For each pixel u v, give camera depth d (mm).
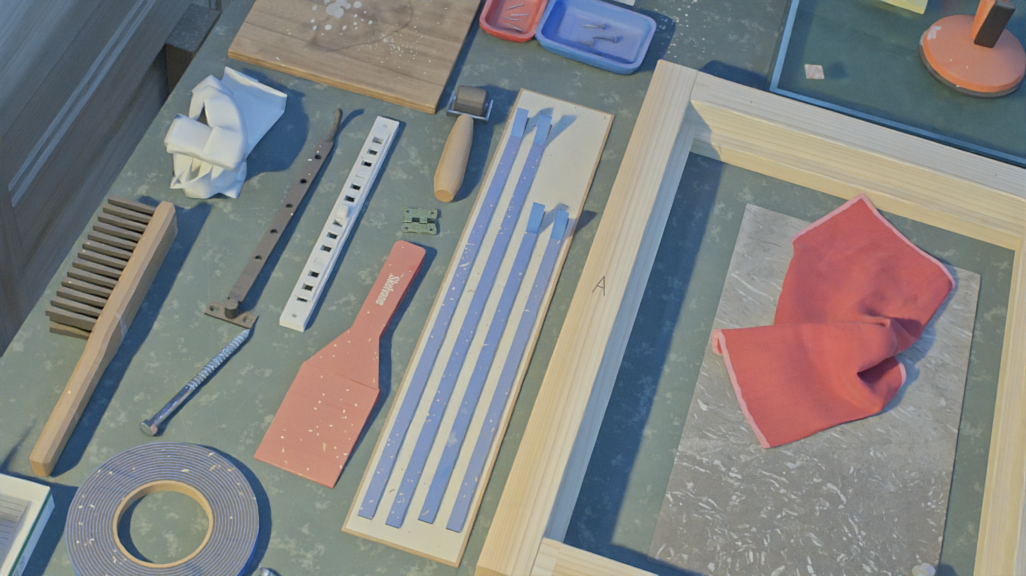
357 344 1352
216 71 1549
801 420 1363
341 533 1252
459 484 1289
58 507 1238
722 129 1538
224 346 1350
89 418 1291
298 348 1357
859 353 1373
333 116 1530
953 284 1479
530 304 1408
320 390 1322
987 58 1612
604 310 1349
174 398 1299
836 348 1395
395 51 1578
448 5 1628
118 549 1209
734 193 1528
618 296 1360
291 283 1399
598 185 1514
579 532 1278
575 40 1631
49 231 1977
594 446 1330
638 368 1385
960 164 1507
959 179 1495
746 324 1428
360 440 1307
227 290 1387
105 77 1959
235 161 1410
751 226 1502
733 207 1516
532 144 1529
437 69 1569
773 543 1290
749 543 1287
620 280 1371
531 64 1606
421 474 1291
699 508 1302
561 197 1495
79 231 2076
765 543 1289
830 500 1322
